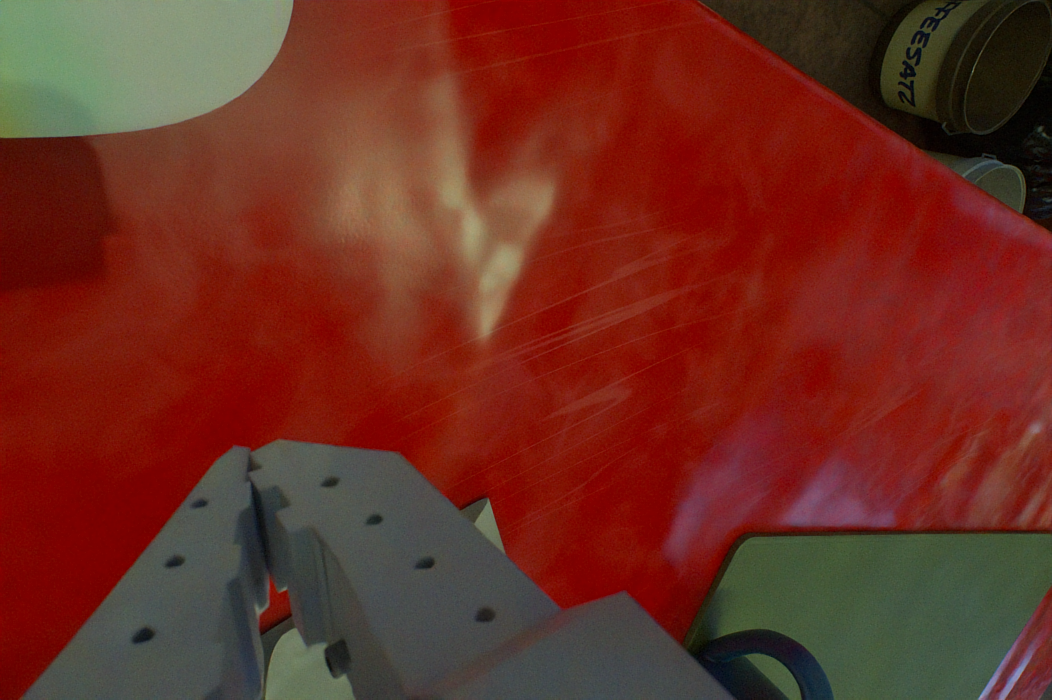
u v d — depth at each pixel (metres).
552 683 0.057
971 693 0.746
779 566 0.428
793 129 0.289
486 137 0.220
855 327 0.372
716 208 0.285
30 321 0.178
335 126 0.196
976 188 0.379
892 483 0.471
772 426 0.370
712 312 0.309
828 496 0.433
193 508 0.094
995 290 0.434
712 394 0.333
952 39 1.332
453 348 0.246
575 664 0.059
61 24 0.132
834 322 0.361
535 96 0.223
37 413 0.188
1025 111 1.492
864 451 0.433
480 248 0.235
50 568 0.206
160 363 0.198
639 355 0.296
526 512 0.299
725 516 0.382
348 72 0.192
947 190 0.364
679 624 0.402
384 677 0.074
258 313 0.206
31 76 0.135
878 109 1.528
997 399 0.501
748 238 0.302
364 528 0.088
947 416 0.471
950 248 0.388
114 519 0.209
